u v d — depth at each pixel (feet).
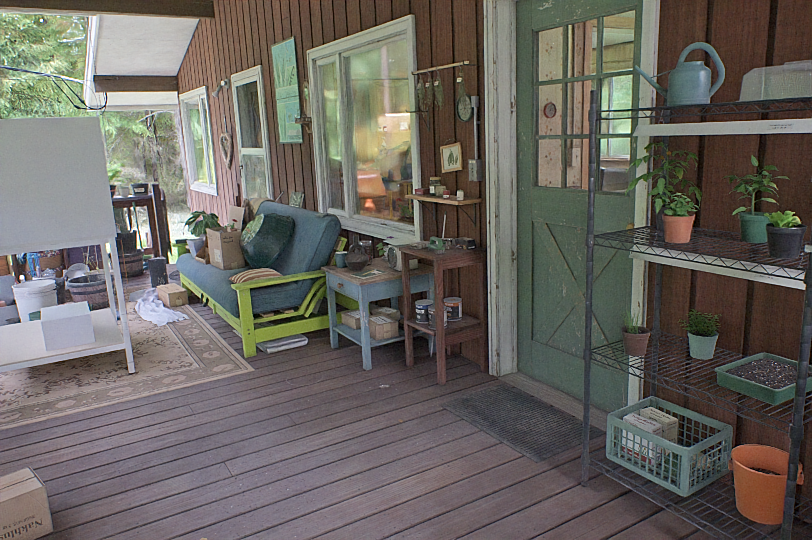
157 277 19.807
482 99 10.965
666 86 7.814
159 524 7.688
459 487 8.176
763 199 6.482
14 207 11.084
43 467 9.213
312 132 17.636
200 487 8.464
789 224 5.707
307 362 12.906
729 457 7.433
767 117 6.844
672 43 7.656
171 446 9.661
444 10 11.530
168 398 11.432
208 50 25.862
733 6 6.949
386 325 12.552
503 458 8.840
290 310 13.854
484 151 11.133
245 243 14.815
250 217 15.893
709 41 7.281
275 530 7.462
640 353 7.383
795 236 5.666
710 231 7.590
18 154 10.981
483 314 11.690
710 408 7.956
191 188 32.236
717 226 7.501
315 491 8.239
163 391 11.720
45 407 11.239
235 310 13.242
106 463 9.216
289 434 9.839
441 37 11.735
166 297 17.683
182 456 9.314
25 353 11.992
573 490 7.997
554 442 9.167
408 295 12.121
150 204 24.210
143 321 16.341
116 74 30.147
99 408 11.139
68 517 7.921
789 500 5.730
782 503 6.407
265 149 21.152
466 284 12.241
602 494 7.884
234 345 14.181
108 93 32.273
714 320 7.104
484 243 11.538
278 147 20.331
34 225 11.284
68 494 8.445
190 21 26.293
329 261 14.265
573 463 8.628
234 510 7.902
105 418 10.720
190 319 16.321
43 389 12.073
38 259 19.779
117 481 8.711
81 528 7.686
